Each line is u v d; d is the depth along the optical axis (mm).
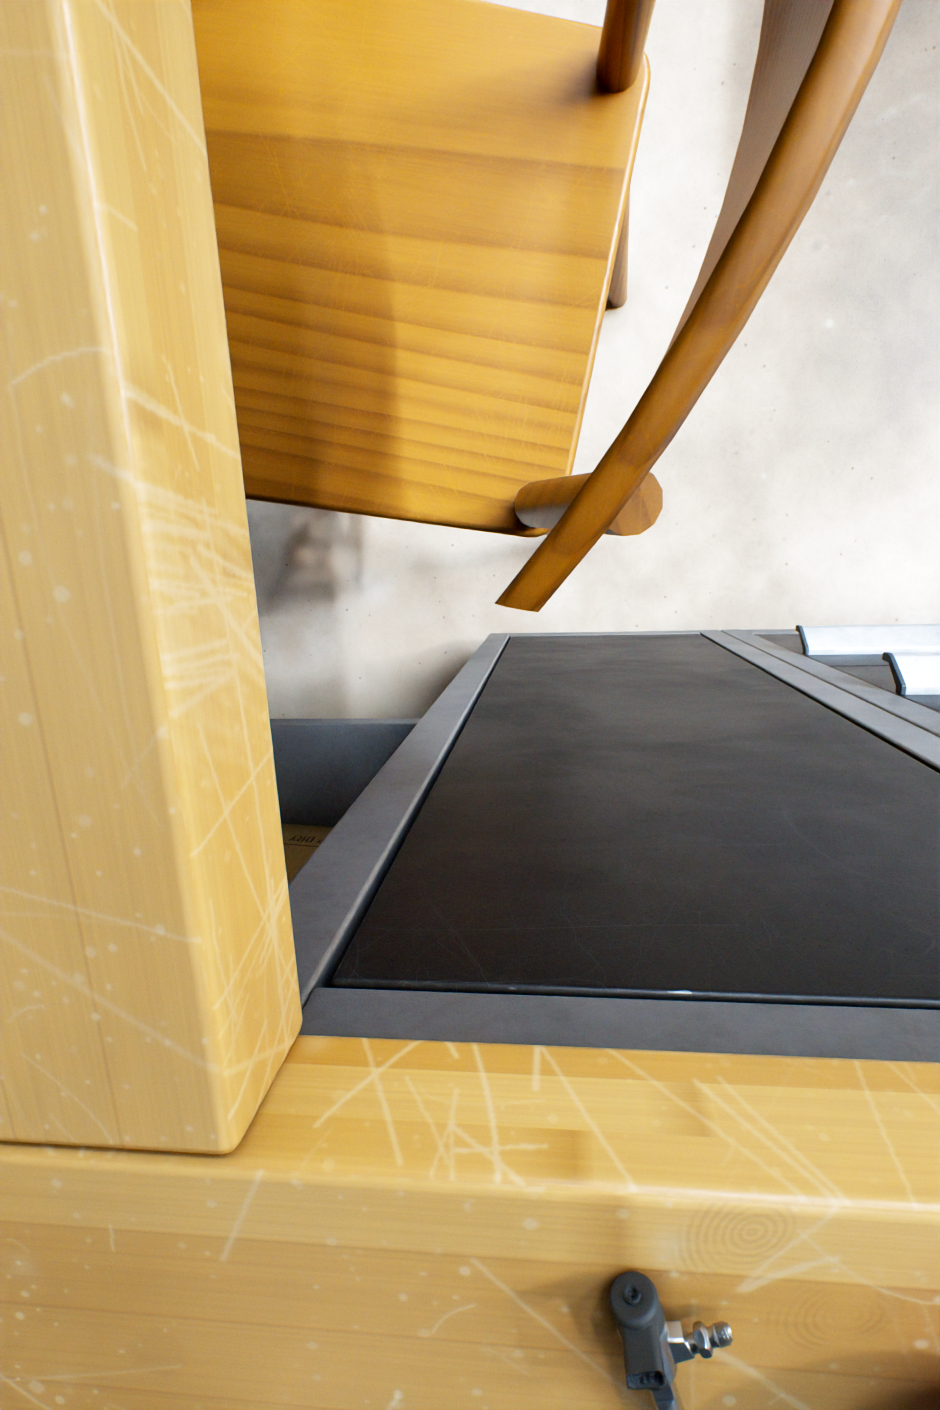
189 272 103
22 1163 121
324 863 258
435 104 498
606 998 177
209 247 109
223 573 113
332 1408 129
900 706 479
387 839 278
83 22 80
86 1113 117
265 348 550
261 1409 130
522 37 484
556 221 509
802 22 203
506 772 362
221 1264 122
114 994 110
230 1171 117
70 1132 118
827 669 628
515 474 555
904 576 971
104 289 85
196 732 104
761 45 273
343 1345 124
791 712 475
